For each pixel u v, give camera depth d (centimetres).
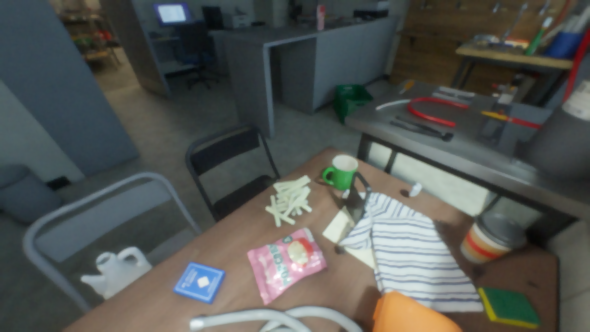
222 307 45.6
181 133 244.9
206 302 45.4
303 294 47.4
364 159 89.4
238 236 58.8
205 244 57.0
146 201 80.3
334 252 54.9
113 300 46.9
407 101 91.0
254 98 217.6
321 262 49.5
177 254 54.9
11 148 148.8
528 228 59.5
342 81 290.8
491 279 49.4
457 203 160.8
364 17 289.5
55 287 117.9
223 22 411.9
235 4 429.3
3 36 127.3
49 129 158.3
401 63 339.8
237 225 61.5
